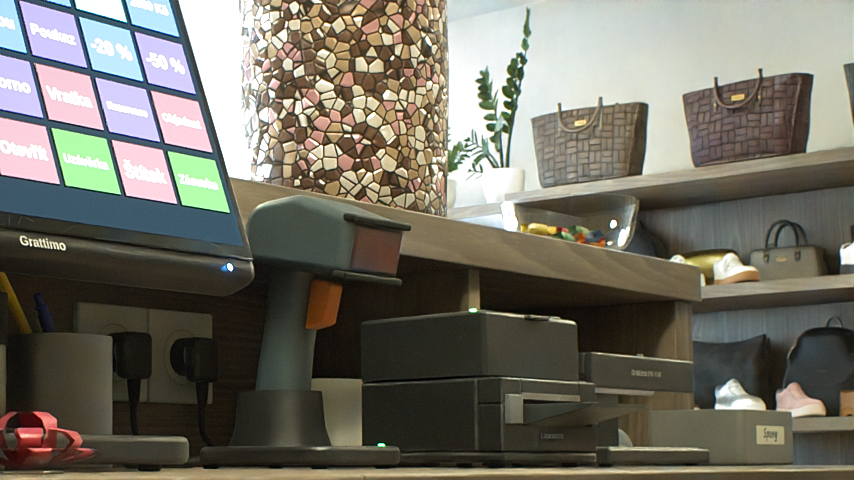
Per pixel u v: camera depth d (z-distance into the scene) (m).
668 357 1.731
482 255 1.437
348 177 1.399
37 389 1.108
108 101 0.938
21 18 0.914
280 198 1.234
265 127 1.438
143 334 1.363
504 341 1.211
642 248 5.671
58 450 0.762
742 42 5.637
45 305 1.110
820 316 5.363
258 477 0.640
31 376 1.111
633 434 1.754
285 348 1.130
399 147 1.409
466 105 6.431
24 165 0.863
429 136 1.431
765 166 5.034
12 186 0.851
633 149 5.429
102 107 0.933
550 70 6.171
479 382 1.192
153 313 1.419
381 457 1.103
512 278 1.523
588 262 1.576
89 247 0.880
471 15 6.414
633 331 1.761
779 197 5.483
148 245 0.914
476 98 6.400
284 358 1.130
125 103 0.949
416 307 1.479
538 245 1.509
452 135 6.471
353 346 1.527
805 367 5.214
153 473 0.758
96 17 0.966
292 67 1.419
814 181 5.226
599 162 5.479
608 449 1.337
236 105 7.305
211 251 0.953
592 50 6.049
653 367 1.429
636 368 1.406
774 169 5.013
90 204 0.891
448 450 1.209
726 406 5.190
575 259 1.558
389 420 1.248
